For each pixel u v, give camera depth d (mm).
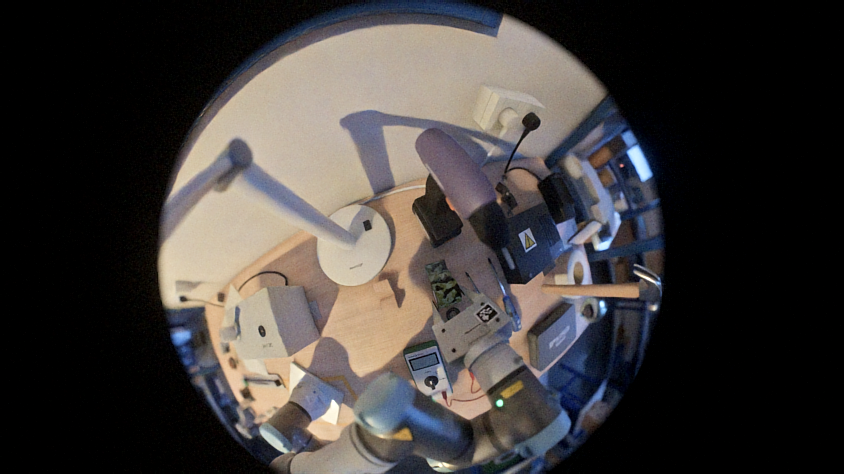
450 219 294
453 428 75
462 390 292
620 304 794
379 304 332
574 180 358
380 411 70
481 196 139
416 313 329
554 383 964
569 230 363
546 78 87
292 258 348
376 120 176
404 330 323
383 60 83
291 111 97
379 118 174
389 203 369
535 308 325
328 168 229
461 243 353
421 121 205
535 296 331
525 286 336
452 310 323
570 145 270
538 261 273
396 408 75
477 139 285
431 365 275
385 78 110
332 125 152
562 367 968
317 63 57
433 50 77
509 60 77
